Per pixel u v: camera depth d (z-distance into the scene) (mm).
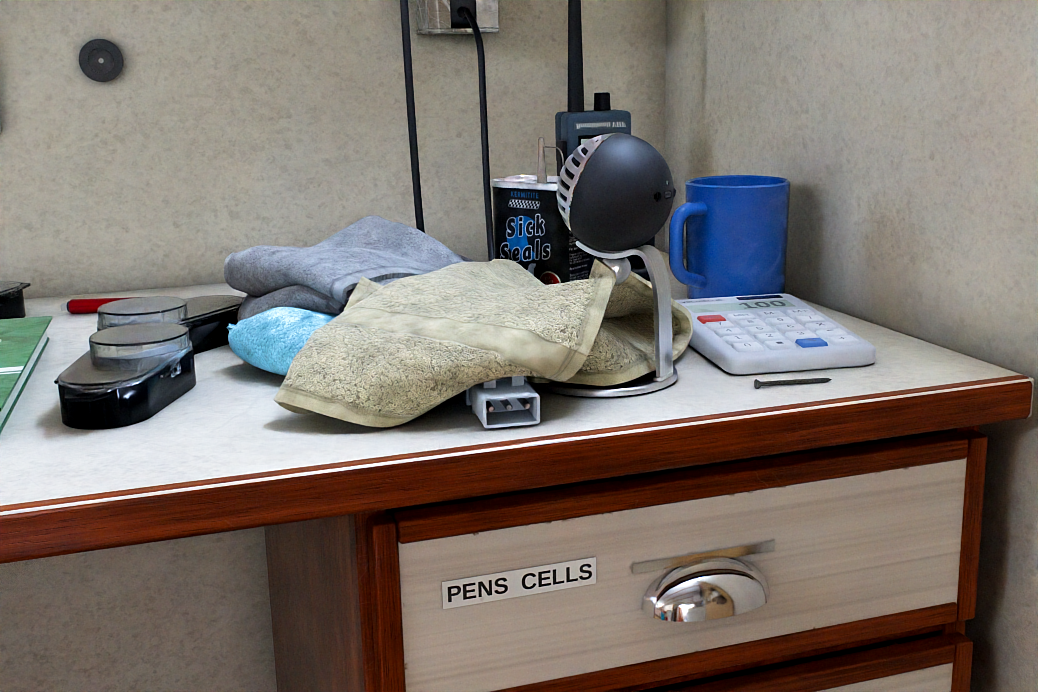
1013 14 737
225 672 1192
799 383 729
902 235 863
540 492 676
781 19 988
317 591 828
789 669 756
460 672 674
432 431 658
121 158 1057
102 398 672
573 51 1023
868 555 747
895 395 703
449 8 1072
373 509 613
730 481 700
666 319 725
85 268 1068
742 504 709
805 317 825
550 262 865
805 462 715
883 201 881
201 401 726
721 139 1105
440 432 656
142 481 591
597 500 675
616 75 1186
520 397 655
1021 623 784
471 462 624
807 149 970
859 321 890
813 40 946
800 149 980
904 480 743
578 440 642
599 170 691
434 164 1147
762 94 1028
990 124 766
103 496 571
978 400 720
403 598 653
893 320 883
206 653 1181
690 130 1162
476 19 1082
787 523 723
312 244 1127
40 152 1035
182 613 1165
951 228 812
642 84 1196
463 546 658
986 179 774
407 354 659
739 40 1056
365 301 714
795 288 1008
